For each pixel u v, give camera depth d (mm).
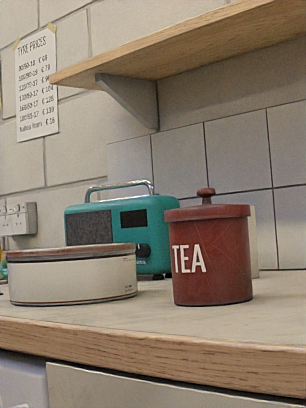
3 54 1853
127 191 1437
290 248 1122
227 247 700
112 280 825
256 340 467
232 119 1214
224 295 696
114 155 1468
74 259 803
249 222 1014
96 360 585
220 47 1142
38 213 1720
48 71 1672
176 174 1325
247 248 723
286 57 1130
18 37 1783
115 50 1169
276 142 1140
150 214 1126
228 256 700
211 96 1263
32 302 810
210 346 482
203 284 698
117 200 1192
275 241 1146
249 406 455
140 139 1403
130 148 1427
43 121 1690
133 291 863
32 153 1738
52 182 1668
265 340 464
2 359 738
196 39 1083
